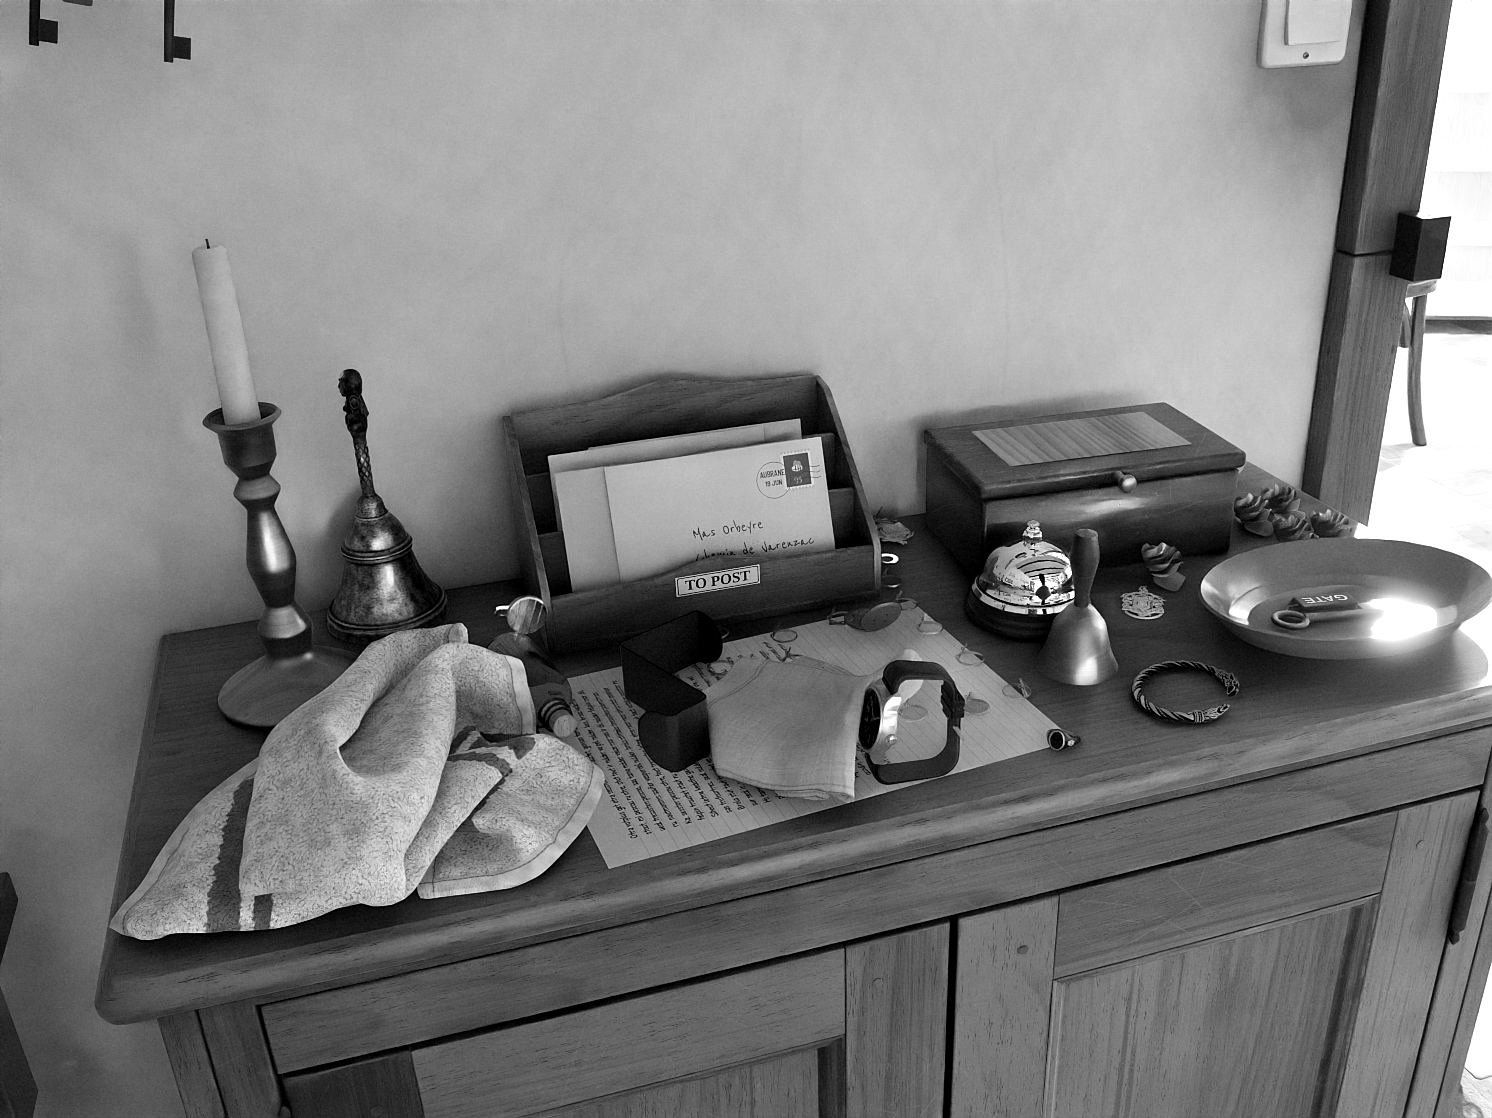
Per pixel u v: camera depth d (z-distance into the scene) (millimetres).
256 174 927
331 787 708
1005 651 940
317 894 675
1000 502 1005
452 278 993
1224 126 1127
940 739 843
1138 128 1105
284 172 932
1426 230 1154
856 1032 850
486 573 1094
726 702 855
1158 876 874
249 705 887
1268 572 999
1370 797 904
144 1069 1186
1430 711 858
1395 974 989
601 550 971
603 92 972
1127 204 1130
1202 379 1221
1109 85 1083
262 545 865
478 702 857
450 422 1036
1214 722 849
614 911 729
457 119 951
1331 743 839
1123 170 1116
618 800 797
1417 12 1103
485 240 990
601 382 1058
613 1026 790
